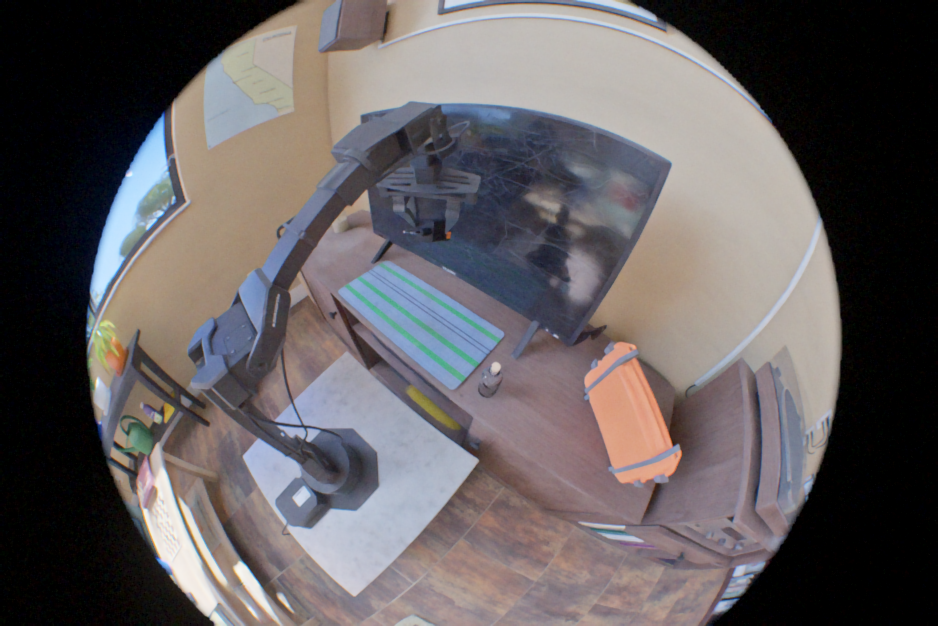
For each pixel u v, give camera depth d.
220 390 0.110
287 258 0.149
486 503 0.789
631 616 0.298
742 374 0.261
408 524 0.389
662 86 0.119
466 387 0.473
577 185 0.273
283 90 0.378
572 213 0.310
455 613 0.465
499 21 0.154
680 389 0.548
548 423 0.436
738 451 0.180
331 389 0.559
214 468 0.608
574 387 0.488
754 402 0.205
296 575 0.439
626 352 0.332
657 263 0.427
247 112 0.324
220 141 0.318
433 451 0.496
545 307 0.475
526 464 0.441
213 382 0.103
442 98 0.448
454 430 0.853
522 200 0.351
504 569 0.609
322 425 0.497
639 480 0.275
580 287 0.388
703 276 0.343
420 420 0.538
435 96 0.450
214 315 0.817
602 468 0.377
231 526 0.457
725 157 0.129
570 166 0.258
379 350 0.746
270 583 0.345
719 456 0.230
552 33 0.143
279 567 0.433
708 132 0.122
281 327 0.153
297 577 0.434
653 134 0.233
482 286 0.564
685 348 0.477
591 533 0.640
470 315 0.586
